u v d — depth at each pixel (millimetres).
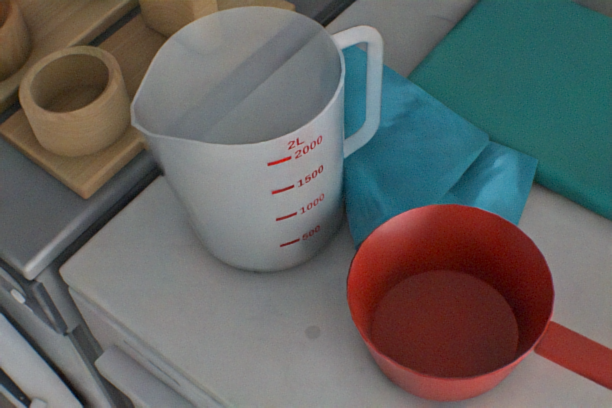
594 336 700
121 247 782
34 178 835
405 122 814
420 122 808
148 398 779
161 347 722
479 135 788
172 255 773
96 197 817
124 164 832
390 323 716
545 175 770
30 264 779
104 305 750
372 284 706
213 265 765
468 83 829
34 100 822
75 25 933
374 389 688
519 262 688
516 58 845
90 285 760
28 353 1050
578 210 773
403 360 696
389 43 909
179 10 853
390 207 761
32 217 808
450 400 667
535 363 691
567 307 718
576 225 764
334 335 718
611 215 749
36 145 836
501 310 716
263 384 696
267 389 693
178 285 755
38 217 807
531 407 669
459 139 791
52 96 857
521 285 693
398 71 885
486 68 839
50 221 804
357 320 651
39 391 1071
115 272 767
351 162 791
